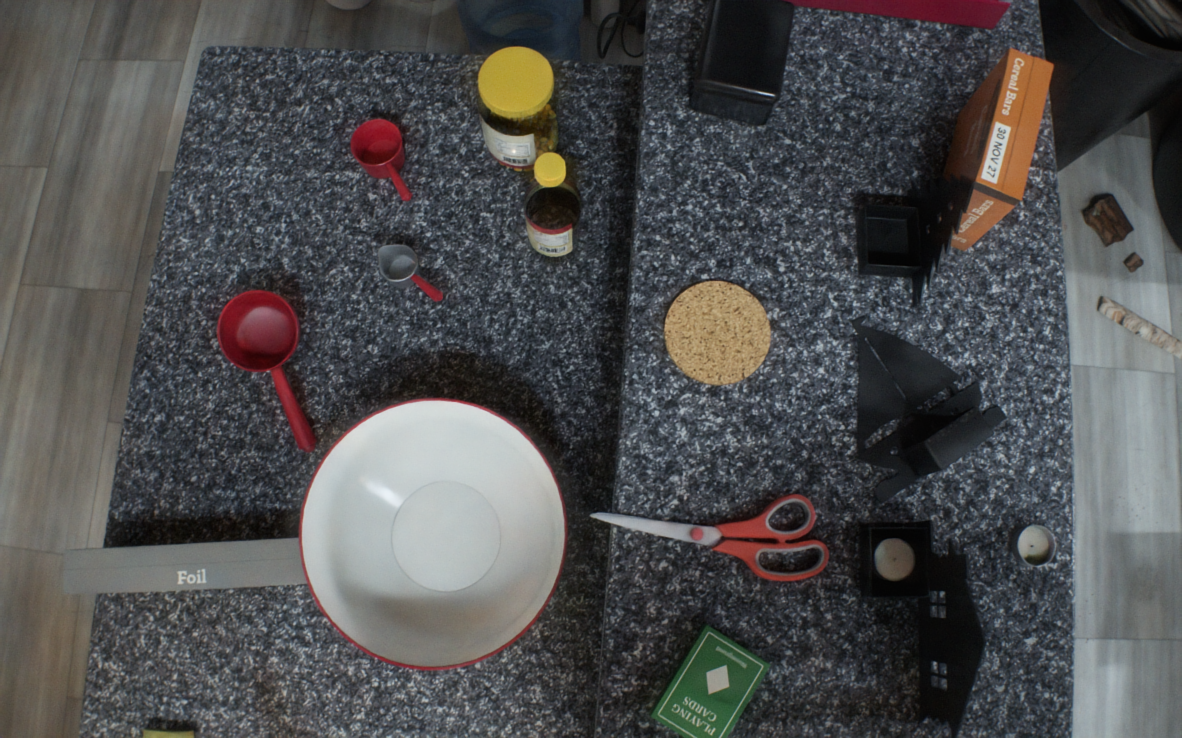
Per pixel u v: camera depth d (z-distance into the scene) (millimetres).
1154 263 2038
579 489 1019
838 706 775
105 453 1946
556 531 939
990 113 780
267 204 1104
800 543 799
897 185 892
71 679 1827
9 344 2007
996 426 833
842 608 795
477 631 948
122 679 969
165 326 1068
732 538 806
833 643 788
